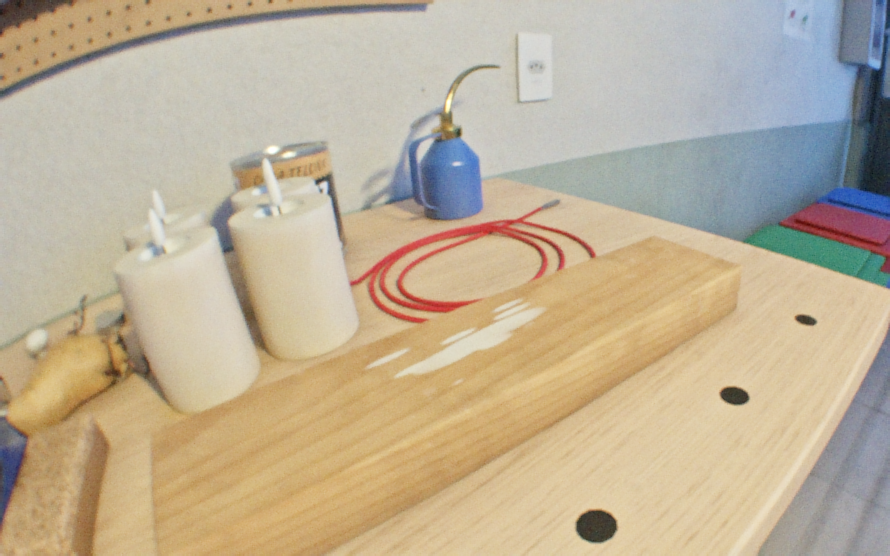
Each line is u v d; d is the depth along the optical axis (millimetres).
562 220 553
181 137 399
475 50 665
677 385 277
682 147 1175
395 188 648
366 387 208
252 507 138
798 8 1455
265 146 486
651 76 995
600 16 825
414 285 394
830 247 1285
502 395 210
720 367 294
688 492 205
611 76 904
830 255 1229
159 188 395
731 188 1454
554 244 472
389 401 201
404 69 593
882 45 2062
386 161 623
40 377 167
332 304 293
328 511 158
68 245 314
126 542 135
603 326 265
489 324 264
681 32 1021
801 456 223
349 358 229
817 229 1484
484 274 415
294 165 372
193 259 207
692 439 236
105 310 333
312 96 510
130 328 307
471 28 645
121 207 362
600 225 537
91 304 353
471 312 276
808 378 282
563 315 275
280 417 184
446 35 620
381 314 347
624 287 309
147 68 336
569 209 593
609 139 963
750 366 294
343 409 193
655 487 208
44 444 137
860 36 1815
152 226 200
